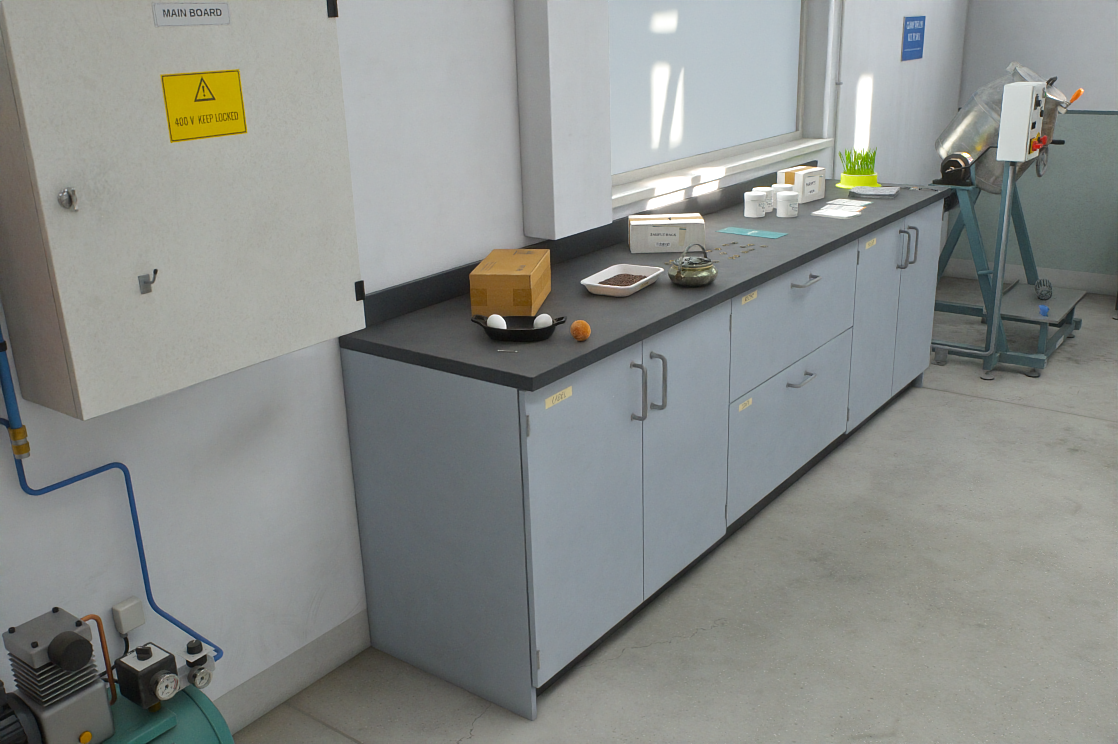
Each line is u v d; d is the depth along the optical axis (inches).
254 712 101.28
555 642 99.26
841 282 142.17
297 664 104.78
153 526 88.51
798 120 188.14
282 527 100.08
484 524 96.18
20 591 80.00
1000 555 127.10
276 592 100.90
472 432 93.67
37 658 69.87
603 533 102.92
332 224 87.30
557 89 114.90
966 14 238.41
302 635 104.66
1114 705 99.43
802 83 186.22
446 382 93.89
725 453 122.12
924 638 110.97
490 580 97.88
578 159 120.27
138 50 70.94
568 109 117.12
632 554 108.37
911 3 209.46
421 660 108.09
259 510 97.46
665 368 103.80
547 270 111.79
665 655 109.56
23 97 65.39
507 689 100.89
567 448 95.16
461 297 113.27
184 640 93.14
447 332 100.70
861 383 155.64
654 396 106.35
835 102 187.72
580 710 101.33
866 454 157.09
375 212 102.70
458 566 100.16
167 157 74.06
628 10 140.71
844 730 97.26
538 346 95.45
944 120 238.89
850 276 144.48
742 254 128.83
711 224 147.69
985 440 160.66
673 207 146.85
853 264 144.61
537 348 94.88
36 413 78.58
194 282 77.59
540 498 93.06
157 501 88.41
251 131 79.31
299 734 99.27
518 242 121.56
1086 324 216.31
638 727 98.63
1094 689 101.83
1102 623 112.55
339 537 106.45
